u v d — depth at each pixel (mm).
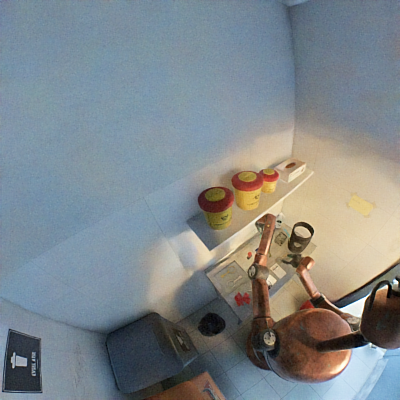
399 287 148
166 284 972
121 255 654
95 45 254
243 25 392
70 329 664
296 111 794
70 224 462
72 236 484
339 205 807
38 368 287
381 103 351
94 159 419
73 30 199
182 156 582
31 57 178
